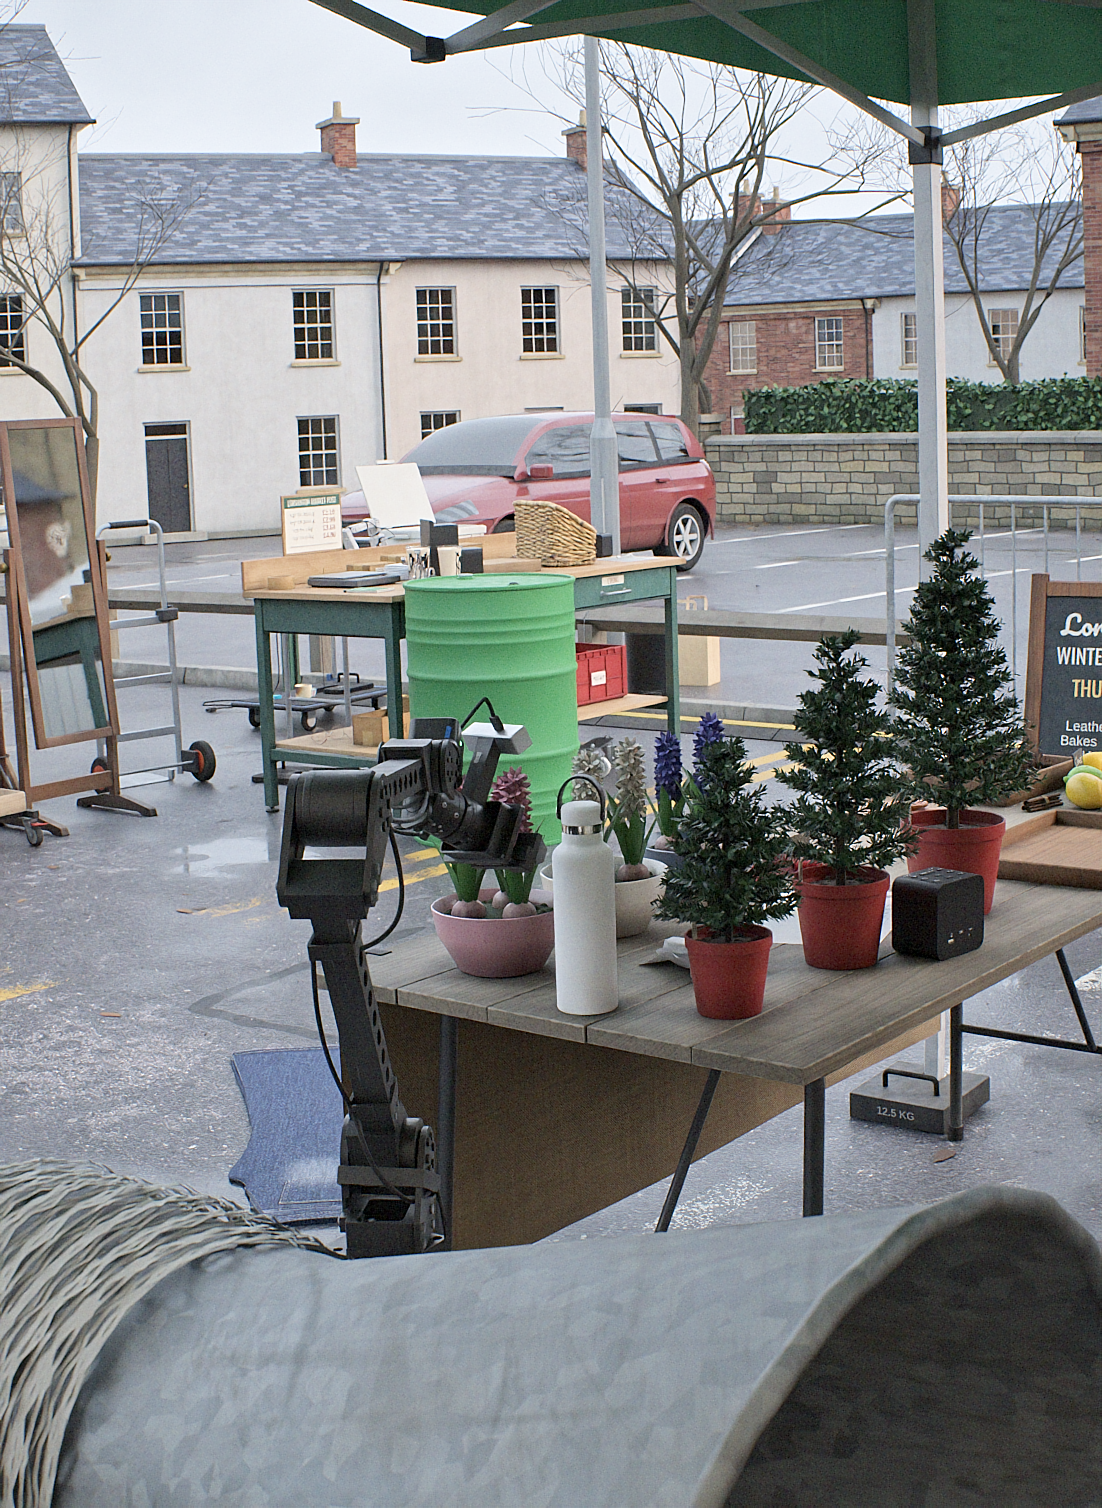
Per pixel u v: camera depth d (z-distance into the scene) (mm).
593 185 12313
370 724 7559
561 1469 727
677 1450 698
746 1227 867
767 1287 765
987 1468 1016
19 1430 965
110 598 12280
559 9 3080
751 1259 800
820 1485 1052
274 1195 3842
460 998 2529
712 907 2345
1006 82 3854
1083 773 3555
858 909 2573
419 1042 2861
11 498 7384
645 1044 2348
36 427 7478
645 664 10318
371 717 7551
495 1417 775
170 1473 900
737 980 2387
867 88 3822
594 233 12362
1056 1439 998
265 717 7683
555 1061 3117
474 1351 823
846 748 2582
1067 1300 949
